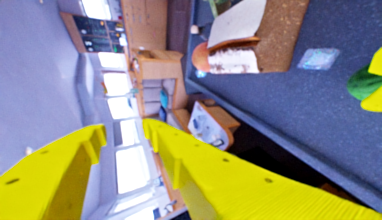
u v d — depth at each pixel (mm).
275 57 183
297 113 208
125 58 3521
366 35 136
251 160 1176
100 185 2001
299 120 208
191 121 1872
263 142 1302
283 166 1158
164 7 2660
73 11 2524
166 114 2801
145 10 2556
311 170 978
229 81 328
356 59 145
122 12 2438
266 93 248
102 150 2496
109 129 2956
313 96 186
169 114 2692
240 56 179
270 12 148
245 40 171
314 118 190
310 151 200
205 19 360
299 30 182
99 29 2701
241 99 306
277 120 240
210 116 1388
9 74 1079
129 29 2685
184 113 2715
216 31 216
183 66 1649
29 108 1206
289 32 175
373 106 90
